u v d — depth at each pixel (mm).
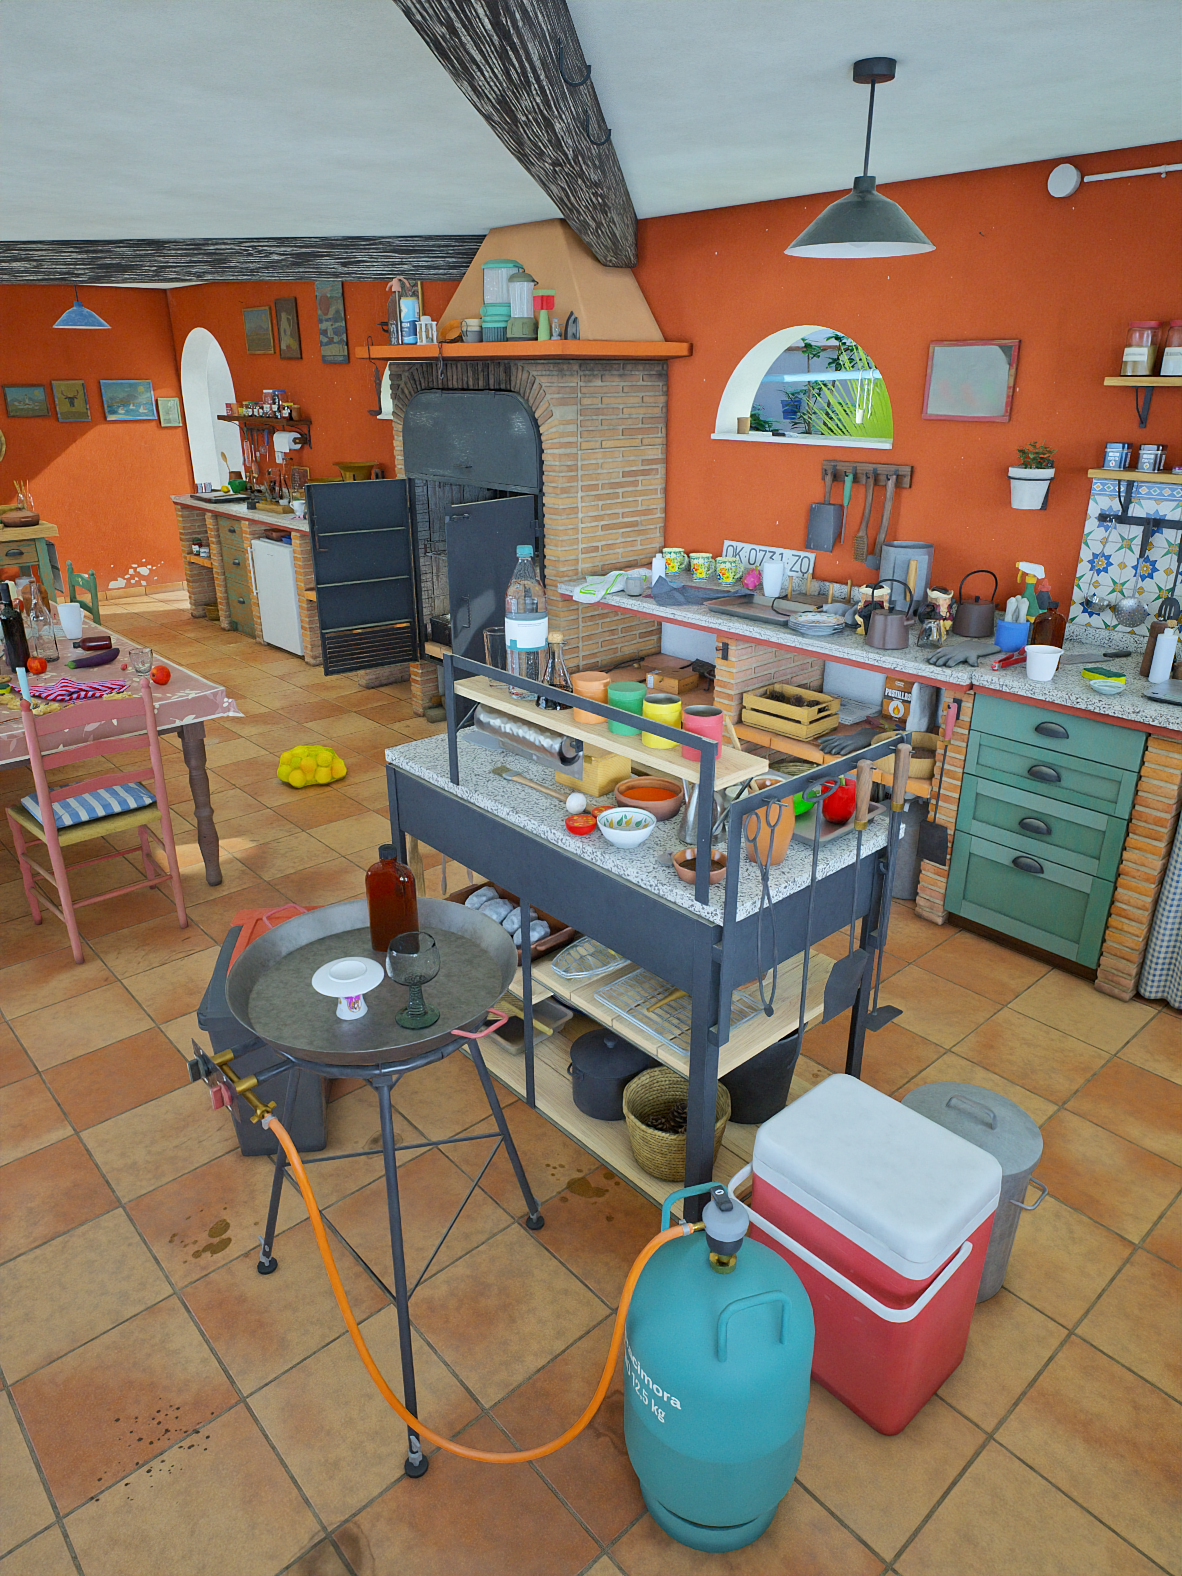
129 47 2091
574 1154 2515
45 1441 1843
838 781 1852
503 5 1286
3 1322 2073
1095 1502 1741
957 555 3781
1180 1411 1893
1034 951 3344
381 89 2406
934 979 3235
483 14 1305
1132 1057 2867
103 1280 2169
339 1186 2418
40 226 4675
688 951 1890
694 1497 1583
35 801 3337
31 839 4212
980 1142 2005
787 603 3989
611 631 4791
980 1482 1772
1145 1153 2516
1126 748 2908
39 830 3221
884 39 2048
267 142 2963
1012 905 3314
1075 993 3161
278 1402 1912
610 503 4567
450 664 2245
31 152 3093
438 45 1422
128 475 8437
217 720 5642
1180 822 2883
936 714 4005
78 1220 2322
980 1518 1717
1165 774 2852
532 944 2464
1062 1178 2438
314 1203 1551
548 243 4476
